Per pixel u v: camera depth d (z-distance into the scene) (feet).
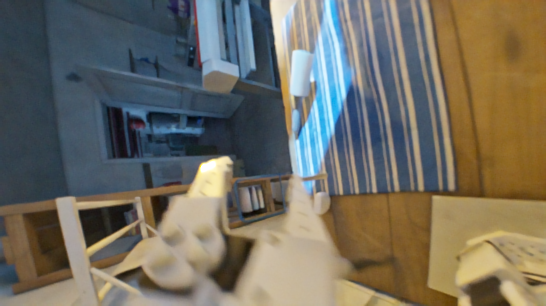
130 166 7.255
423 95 0.816
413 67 0.825
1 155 3.487
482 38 0.611
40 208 1.856
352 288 1.316
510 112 0.590
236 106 9.976
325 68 1.264
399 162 0.970
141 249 1.745
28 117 4.391
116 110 14.089
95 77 5.187
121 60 7.131
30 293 1.665
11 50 4.031
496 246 0.542
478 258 0.528
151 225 2.754
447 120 0.757
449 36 0.690
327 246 0.214
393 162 0.998
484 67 0.624
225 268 0.166
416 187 0.914
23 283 1.695
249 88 4.591
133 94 6.601
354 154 1.196
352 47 1.060
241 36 4.417
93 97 6.399
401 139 0.941
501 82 0.595
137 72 7.589
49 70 5.485
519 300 0.321
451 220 0.761
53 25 5.579
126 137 13.101
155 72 8.167
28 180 4.122
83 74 4.936
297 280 0.167
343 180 1.299
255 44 7.714
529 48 0.522
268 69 7.080
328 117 1.319
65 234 0.799
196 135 22.719
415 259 0.963
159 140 22.556
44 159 4.813
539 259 0.516
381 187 1.077
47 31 5.468
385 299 1.126
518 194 0.604
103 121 6.618
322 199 1.314
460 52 0.676
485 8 0.585
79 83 6.092
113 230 4.265
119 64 7.075
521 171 0.590
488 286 0.402
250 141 9.342
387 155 1.019
